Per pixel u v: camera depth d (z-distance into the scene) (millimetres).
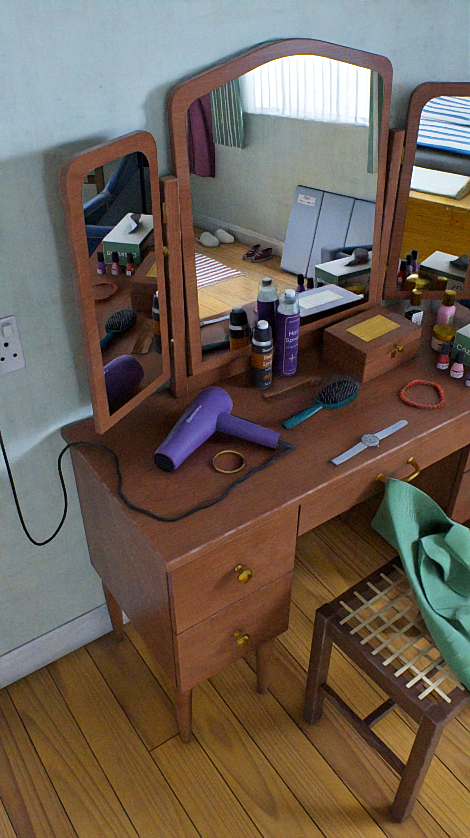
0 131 1136
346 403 1572
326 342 1686
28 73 1114
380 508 1603
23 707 1787
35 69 1117
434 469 1826
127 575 1514
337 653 1920
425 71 1601
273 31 1326
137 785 1632
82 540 1743
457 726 1749
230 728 1747
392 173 1619
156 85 1249
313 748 1705
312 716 1728
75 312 1396
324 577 2132
